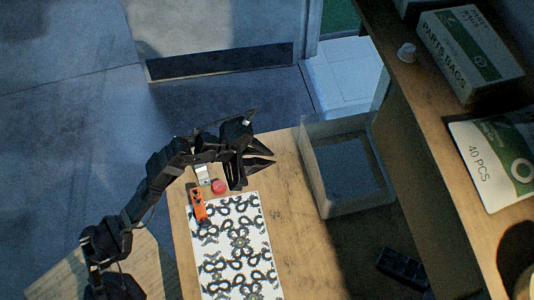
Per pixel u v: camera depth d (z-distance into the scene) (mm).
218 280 1156
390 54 719
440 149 625
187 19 2250
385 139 873
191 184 1304
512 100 671
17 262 2058
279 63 2659
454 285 683
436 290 741
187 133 2460
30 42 2868
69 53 2796
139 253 1355
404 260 1166
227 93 2600
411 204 802
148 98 2588
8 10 3069
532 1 687
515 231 556
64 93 2620
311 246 1205
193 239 1216
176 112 2534
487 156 598
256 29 2390
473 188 591
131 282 1296
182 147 842
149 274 1320
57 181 2306
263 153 962
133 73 2690
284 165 1335
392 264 1158
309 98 2577
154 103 2569
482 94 651
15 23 2983
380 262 1172
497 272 527
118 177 2320
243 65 2627
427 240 758
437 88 683
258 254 1193
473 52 665
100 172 2335
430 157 629
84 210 2219
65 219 2191
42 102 2588
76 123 2503
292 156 1351
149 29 2264
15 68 2745
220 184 1282
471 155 606
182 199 1280
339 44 2798
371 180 1306
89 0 3071
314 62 2719
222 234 1223
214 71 2633
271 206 1267
